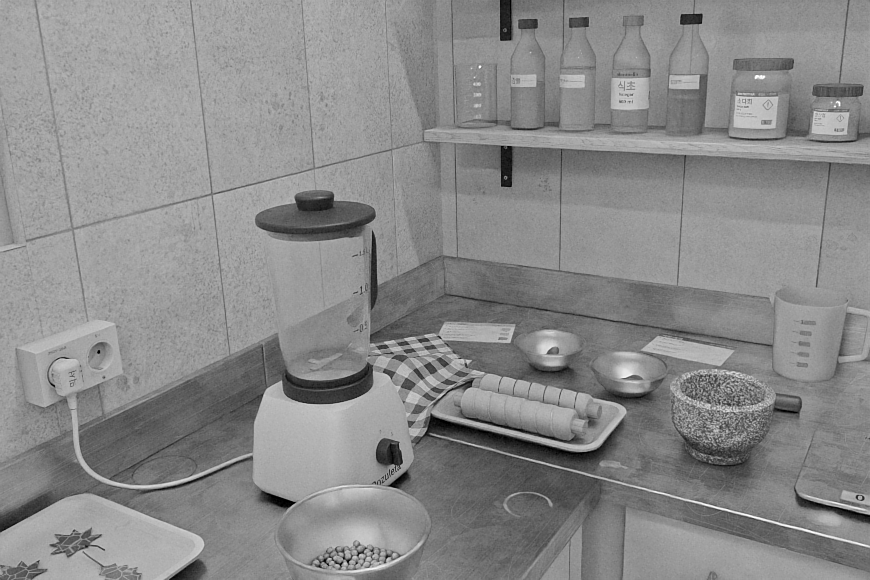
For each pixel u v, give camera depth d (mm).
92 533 1053
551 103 1698
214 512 1098
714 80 1523
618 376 1449
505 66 1729
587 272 1759
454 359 1536
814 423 1281
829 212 1483
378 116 1657
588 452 1218
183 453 1253
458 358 1566
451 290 1930
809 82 1443
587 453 1215
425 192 1845
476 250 1887
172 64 1209
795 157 1300
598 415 1275
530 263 1824
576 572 1190
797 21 1427
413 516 955
